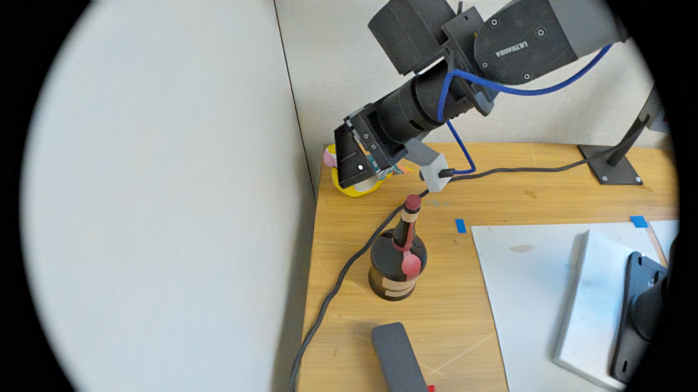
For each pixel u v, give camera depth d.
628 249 0.353
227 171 0.236
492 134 0.523
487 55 0.218
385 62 0.421
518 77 0.214
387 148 0.344
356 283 0.368
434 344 0.318
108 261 0.115
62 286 0.090
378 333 0.297
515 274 0.362
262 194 0.321
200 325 0.188
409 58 0.253
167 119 0.157
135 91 0.130
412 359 0.279
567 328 0.300
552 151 0.502
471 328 0.327
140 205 0.136
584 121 0.486
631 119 0.470
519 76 0.213
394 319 0.338
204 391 0.186
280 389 0.369
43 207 0.084
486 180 0.465
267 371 0.321
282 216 0.401
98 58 0.105
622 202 0.425
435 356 0.311
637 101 0.437
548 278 0.355
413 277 0.296
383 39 0.257
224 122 0.230
